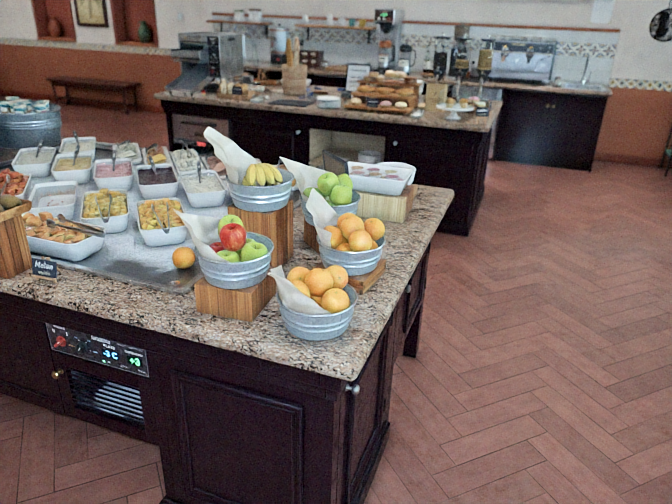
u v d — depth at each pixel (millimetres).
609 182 5982
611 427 2466
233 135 4875
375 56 7278
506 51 6239
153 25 8243
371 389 1924
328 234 1597
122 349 1707
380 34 6951
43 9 9036
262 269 1479
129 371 1736
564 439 2388
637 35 6181
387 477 2168
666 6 5986
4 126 2987
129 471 2159
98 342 1735
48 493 2053
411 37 7026
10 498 2027
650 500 2103
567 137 6241
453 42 6873
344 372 1322
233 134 4872
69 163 2708
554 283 3743
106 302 1558
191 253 1767
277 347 1383
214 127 4904
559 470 2227
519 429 2437
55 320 1742
